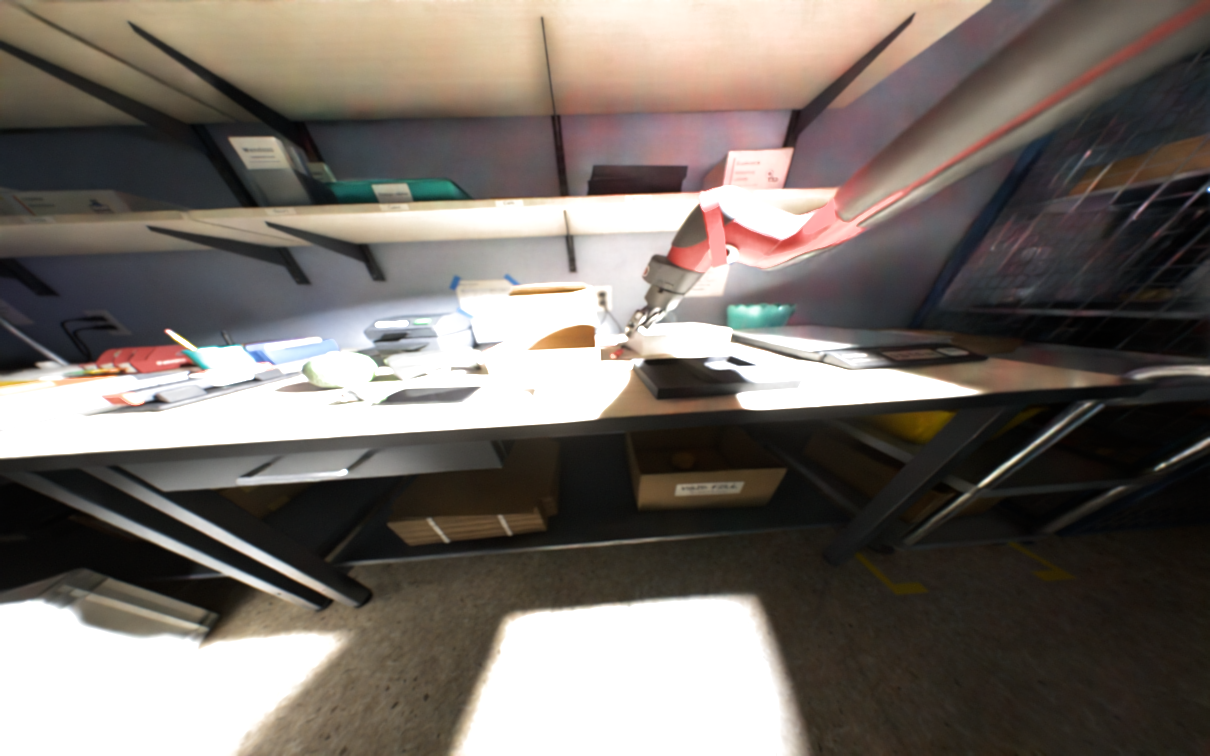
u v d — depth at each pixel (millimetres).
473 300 844
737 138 658
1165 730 438
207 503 425
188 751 465
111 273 740
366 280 792
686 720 472
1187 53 133
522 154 650
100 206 503
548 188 692
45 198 490
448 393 370
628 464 919
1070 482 513
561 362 454
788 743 443
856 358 413
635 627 609
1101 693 480
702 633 592
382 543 676
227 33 392
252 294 795
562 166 652
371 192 491
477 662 562
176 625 596
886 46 448
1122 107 570
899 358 408
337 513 784
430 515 614
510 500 649
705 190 629
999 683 498
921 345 455
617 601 662
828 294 910
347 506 810
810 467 966
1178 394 375
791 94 570
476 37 415
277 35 398
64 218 471
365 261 738
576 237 762
